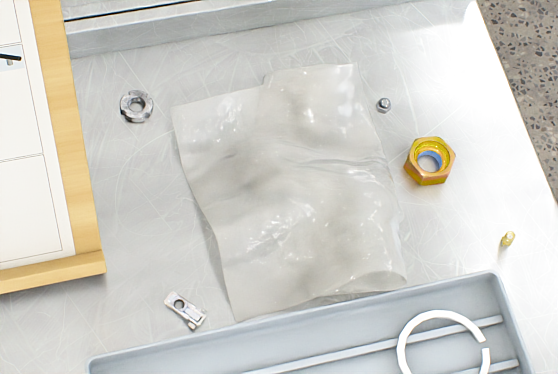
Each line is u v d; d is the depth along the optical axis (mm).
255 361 856
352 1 984
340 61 979
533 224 931
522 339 864
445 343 877
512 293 903
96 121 931
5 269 847
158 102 945
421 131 957
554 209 938
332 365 860
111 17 928
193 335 840
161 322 865
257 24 979
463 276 881
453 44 998
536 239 925
